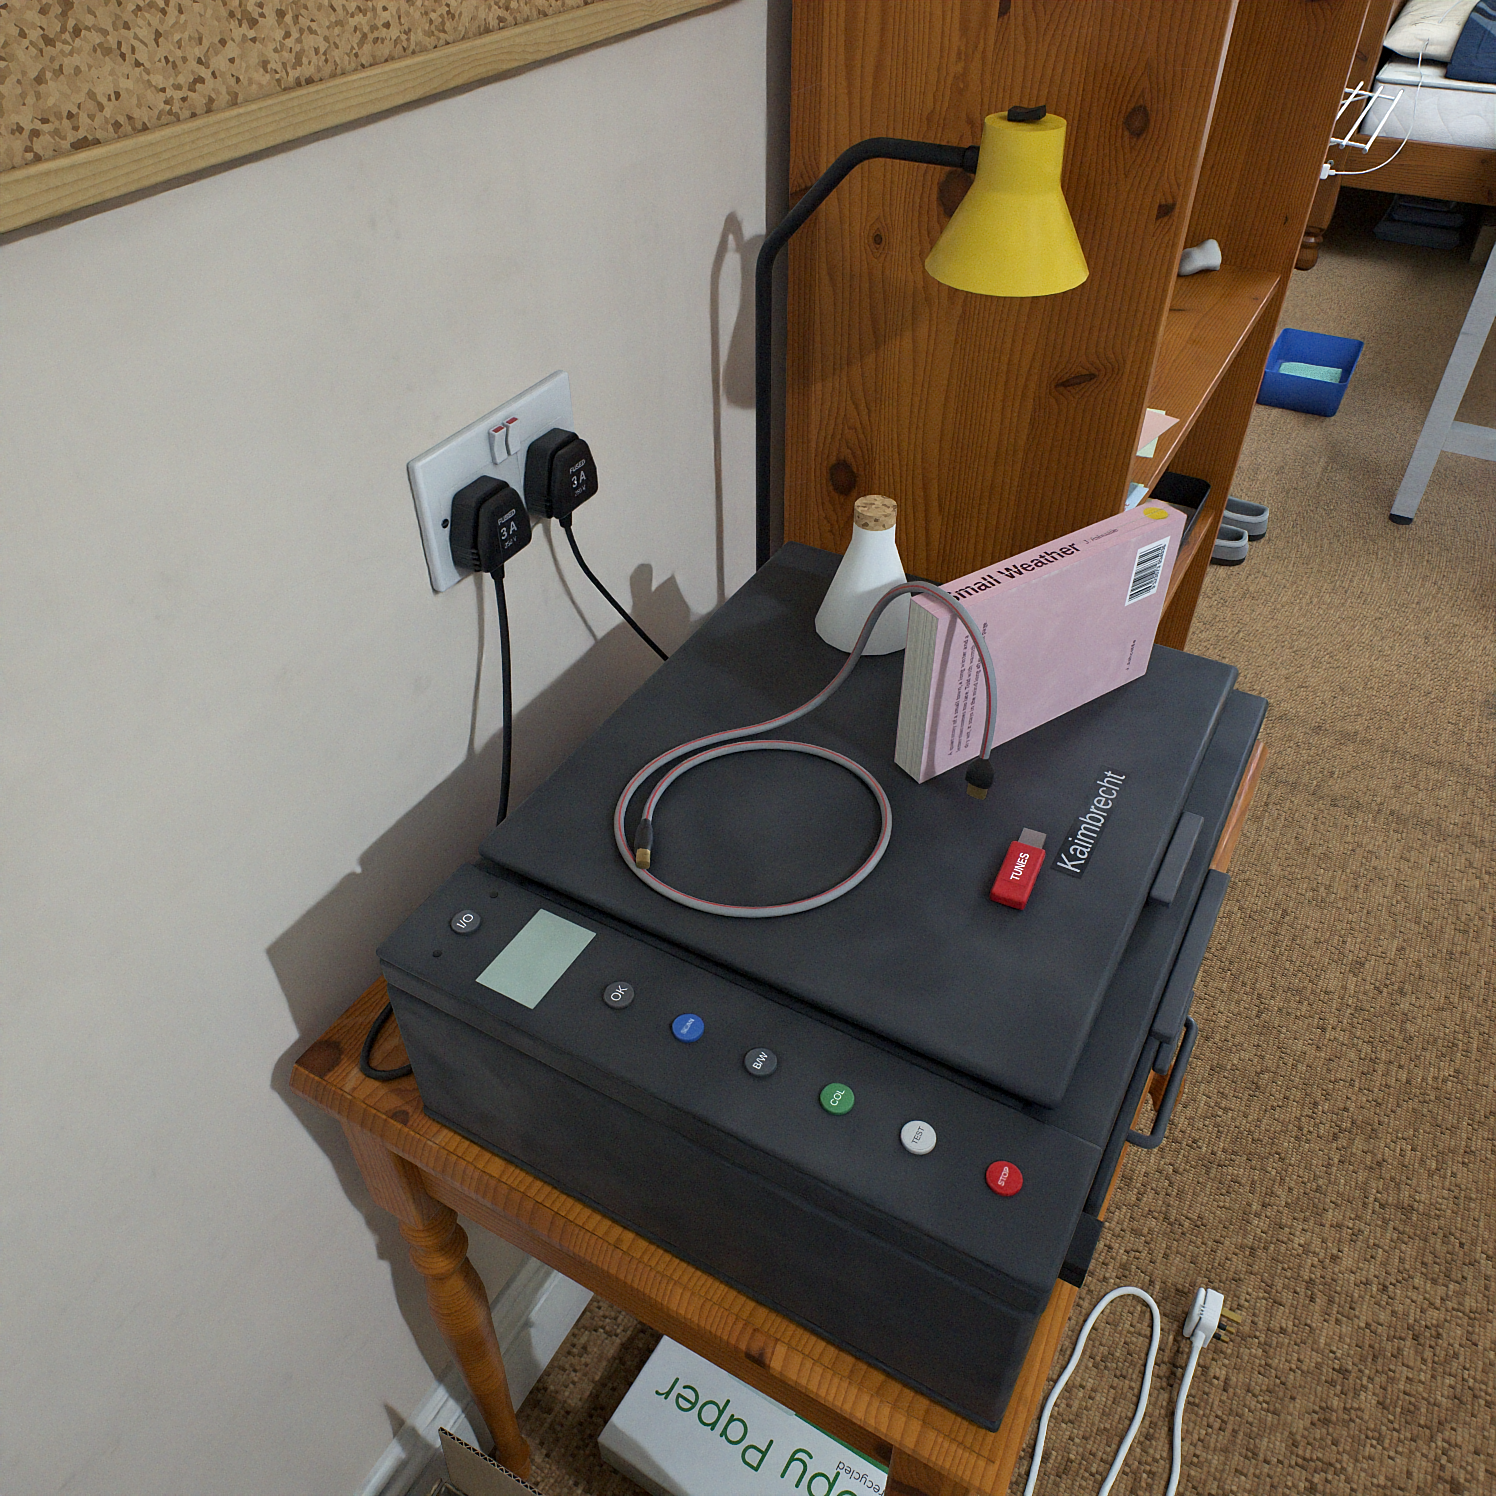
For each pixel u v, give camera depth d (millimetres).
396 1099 696
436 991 577
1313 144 1385
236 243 534
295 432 597
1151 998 567
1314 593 2333
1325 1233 1353
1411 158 3402
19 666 507
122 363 504
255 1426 848
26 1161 594
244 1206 758
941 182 844
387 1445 1038
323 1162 819
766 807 644
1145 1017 559
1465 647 2195
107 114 452
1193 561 1755
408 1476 1053
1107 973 557
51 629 515
